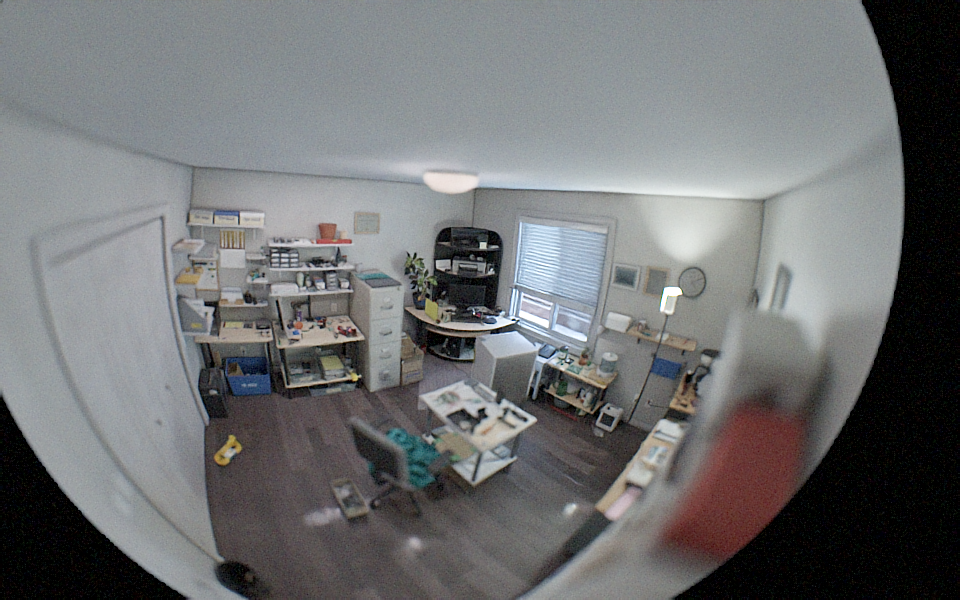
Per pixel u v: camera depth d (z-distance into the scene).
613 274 2.470
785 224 0.668
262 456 1.468
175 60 0.228
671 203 2.041
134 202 1.014
